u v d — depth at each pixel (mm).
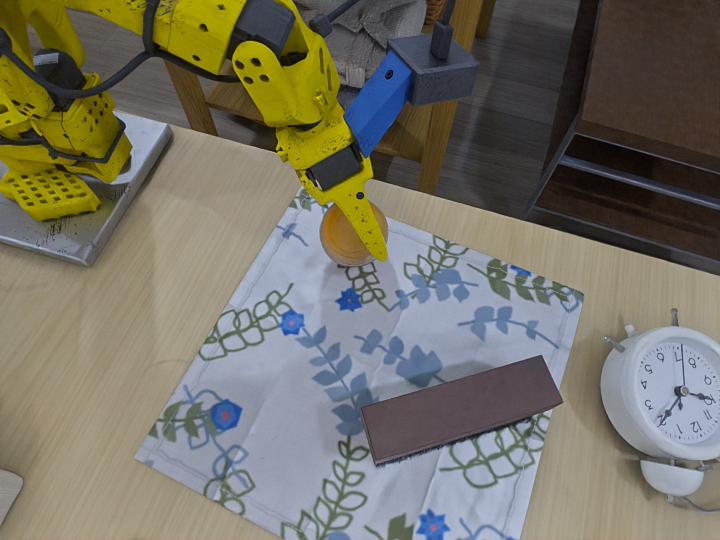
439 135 976
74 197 404
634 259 419
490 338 383
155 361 373
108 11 238
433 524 323
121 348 378
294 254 416
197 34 239
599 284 407
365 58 1032
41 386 363
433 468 339
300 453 342
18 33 275
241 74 256
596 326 390
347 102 1108
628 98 948
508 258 418
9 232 408
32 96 302
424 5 1163
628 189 1192
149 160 451
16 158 396
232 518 324
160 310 393
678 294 404
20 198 403
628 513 327
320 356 375
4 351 375
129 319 389
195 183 452
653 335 333
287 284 403
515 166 1426
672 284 408
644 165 1228
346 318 389
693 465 341
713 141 900
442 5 1317
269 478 334
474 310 394
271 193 447
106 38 1674
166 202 442
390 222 433
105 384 364
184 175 456
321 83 297
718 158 885
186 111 1179
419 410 301
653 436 311
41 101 309
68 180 412
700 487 334
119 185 432
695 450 308
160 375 368
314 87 289
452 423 297
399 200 445
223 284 404
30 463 338
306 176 317
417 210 440
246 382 365
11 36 270
